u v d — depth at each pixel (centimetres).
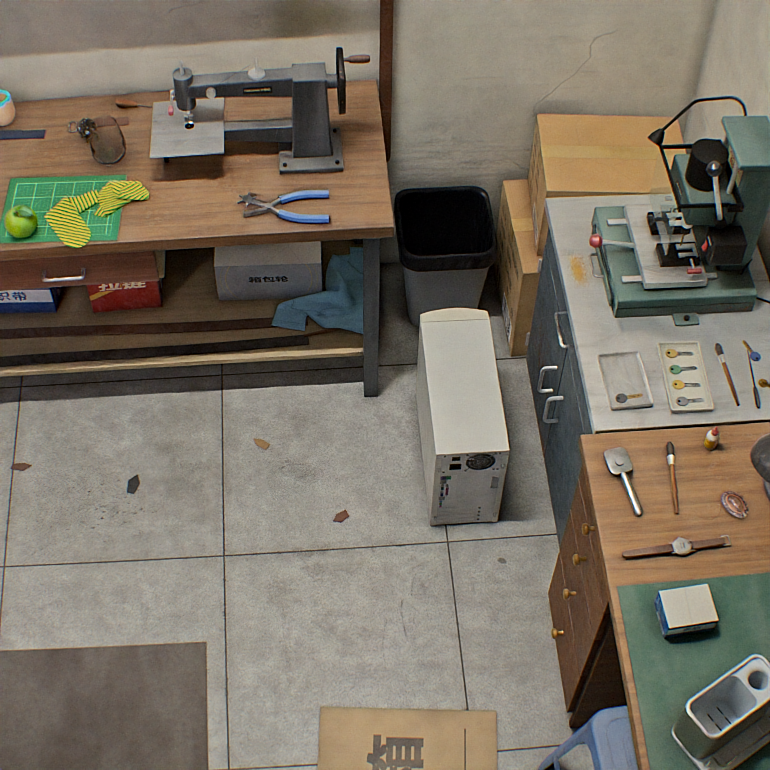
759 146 268.8
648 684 234.2
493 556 340.3
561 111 353.5
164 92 334.5
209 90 297.2
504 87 344.7
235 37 323.2
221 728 310.6
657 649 238.4
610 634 266.0
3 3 306.4
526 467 356.9
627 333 291.0
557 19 326.5
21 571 335.1
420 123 353.4
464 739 309.4
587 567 274.2
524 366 377.5
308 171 316.1
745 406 279.5
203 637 325.1
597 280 300.2
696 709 227.4
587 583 275.0
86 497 349.0
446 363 332.6
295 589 333.8
